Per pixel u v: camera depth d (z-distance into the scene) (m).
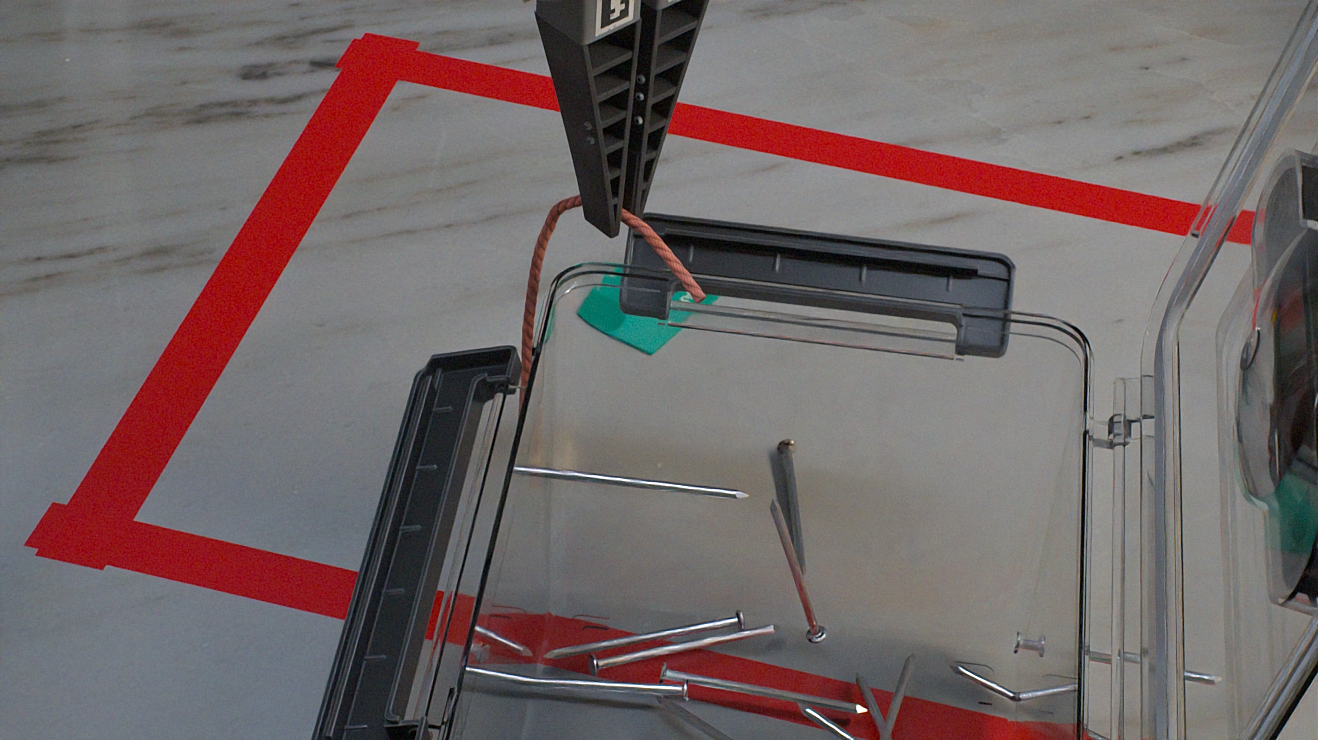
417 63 1.768
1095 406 1.559
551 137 1.718
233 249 1.618
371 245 1.629
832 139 1.732
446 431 1.270
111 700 1.355
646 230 1.235
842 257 1.332
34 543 1.431
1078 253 1.661
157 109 1.716
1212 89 1.797
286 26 1.791
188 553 1.432
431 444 1.266
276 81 1.745
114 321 1.565
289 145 1.696
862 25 1.829
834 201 1.686
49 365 1.534
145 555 1.429
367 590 1.188
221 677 1.370
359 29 1.793
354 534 1.449
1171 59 1.820
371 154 1.694
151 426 1.502
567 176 1.689
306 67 1.758
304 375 1.540
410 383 1.540
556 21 1.164
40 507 1.451
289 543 1.442
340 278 1.604
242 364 1.544
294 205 1.652
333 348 1.558
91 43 1.764
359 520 1.457
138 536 1.439
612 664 1.367
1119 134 1.754
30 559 1.423
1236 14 1.865
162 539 1.438
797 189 1.692
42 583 1.411
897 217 1.677
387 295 1.595
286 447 1.496
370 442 1.503
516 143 1.711
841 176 1.705
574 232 1.649
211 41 1.773
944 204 1.690
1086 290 1.635
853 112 1.756
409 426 1.279
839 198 1.688
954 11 1.848
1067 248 1.664
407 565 1.208
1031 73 1.799
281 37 1.781
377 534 1.226
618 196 1.231
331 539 1.446
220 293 1.588
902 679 1.362
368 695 1.154
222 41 1.774
